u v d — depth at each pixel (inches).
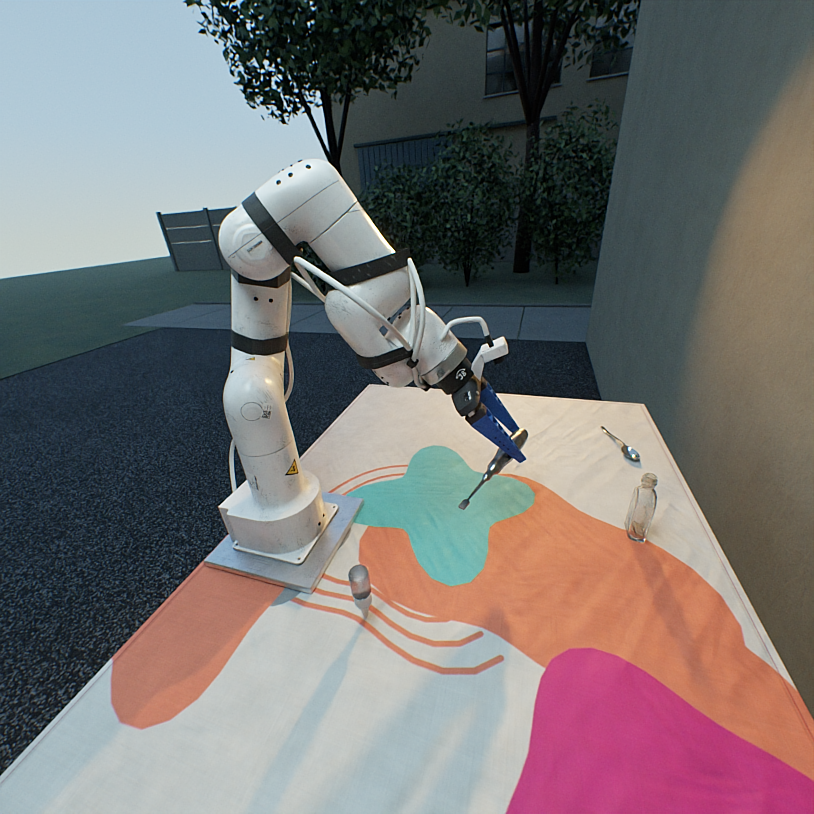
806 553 25.30
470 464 30.11
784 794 12.60
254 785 13.68
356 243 16.97
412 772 13.71
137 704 16.29
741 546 32.61
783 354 29.56
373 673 16.77
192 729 15.34
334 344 163.82
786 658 26.18
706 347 42.82
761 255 33.81
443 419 36.94
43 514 74.51
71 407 121.13
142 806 13.37
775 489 28.98
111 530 69.18
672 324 54.15
